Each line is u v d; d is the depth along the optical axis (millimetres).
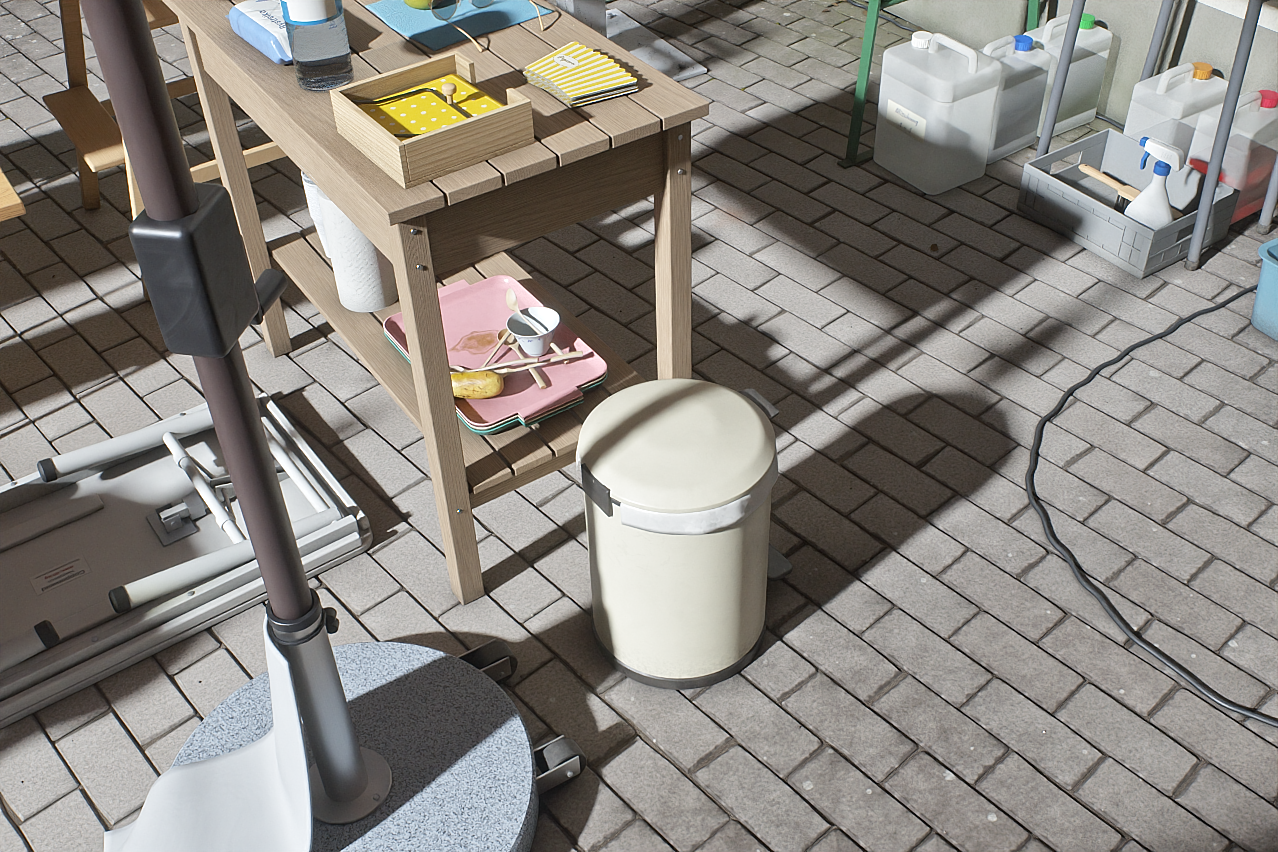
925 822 1812
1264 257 2533
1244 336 2623
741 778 1870
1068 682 1983
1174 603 2096
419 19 2057
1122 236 2778
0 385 2623
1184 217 2743
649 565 1823
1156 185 2711
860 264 2857
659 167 1872
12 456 2450
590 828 1816
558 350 2189
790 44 3718
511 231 1783
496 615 2117
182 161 1159
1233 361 2563
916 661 2021
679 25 3834
